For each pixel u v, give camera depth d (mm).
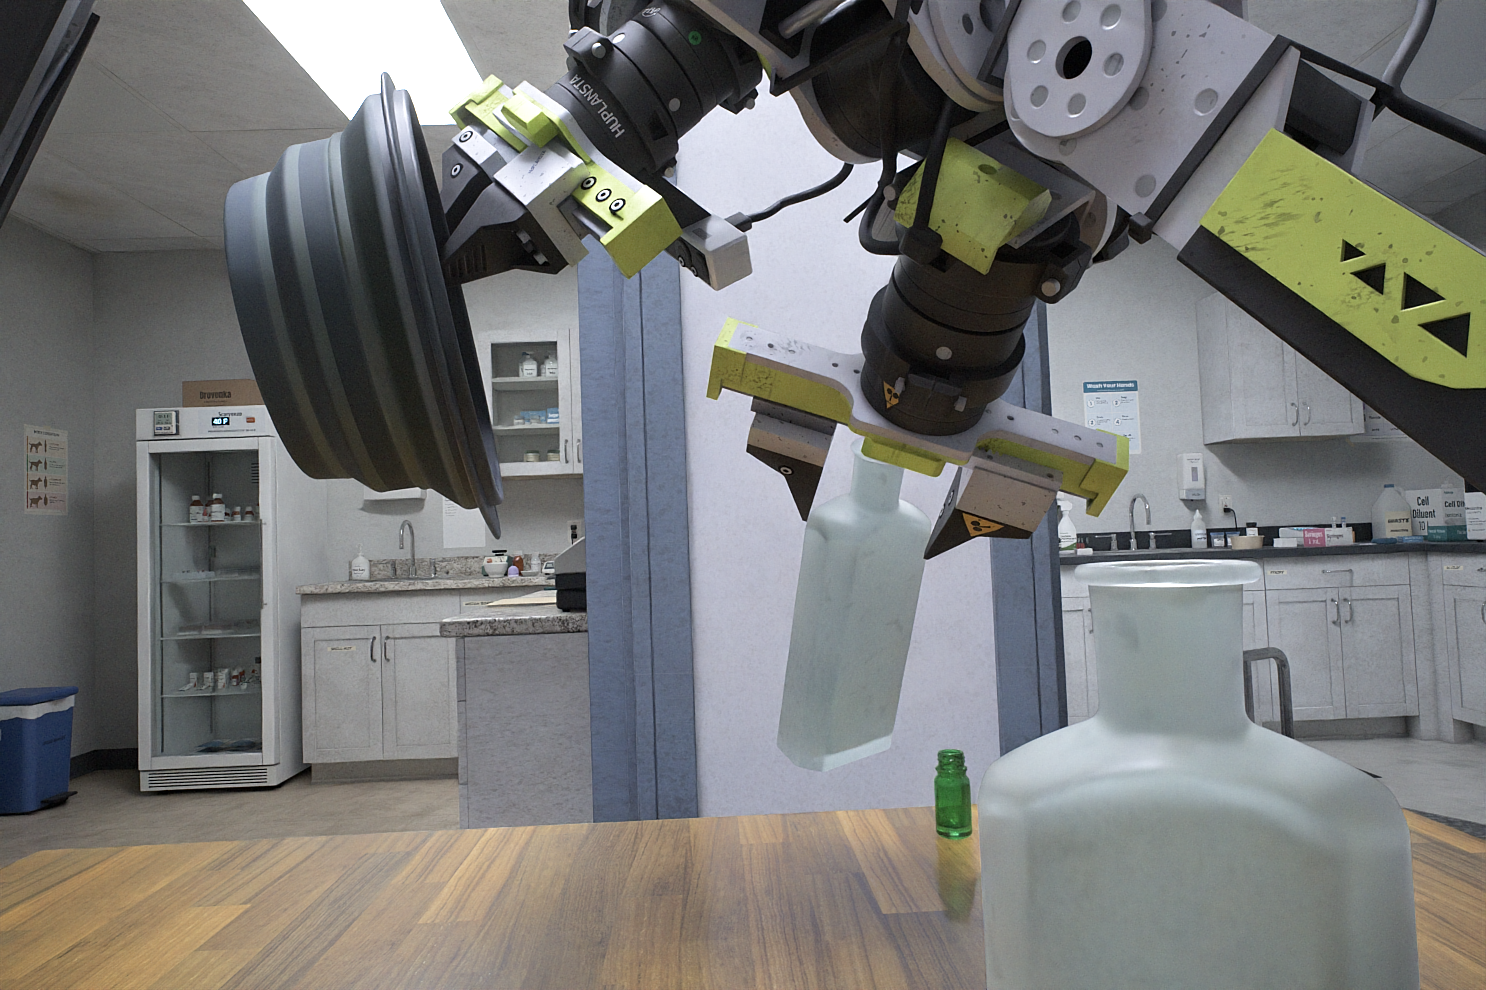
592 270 988
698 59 458
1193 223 261
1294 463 5166
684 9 443
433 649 4416
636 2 488
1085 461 418
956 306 359
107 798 4331
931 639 838
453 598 4422
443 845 613
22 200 4286
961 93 321
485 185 469
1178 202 264
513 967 432
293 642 4554
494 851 597
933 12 308
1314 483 5163
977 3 318
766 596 836
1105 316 5179
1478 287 208
